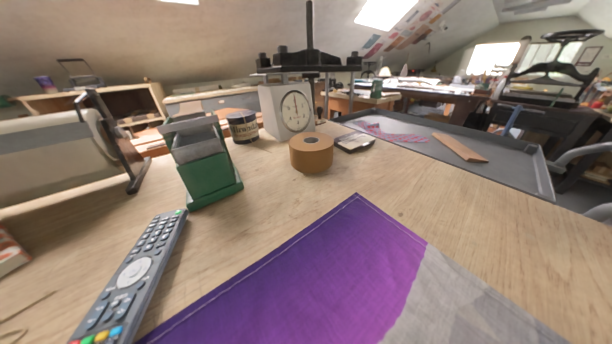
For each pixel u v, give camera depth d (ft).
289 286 0.509
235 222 0.744
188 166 0.723
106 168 0.876
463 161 1.528
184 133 0.855
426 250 0.588
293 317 0.439
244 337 0.403
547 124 4.536
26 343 0.374
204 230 0.706
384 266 0.550
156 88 5.585
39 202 0.884
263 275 0.540
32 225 0.729
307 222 0.736
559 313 0.397
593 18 11.085
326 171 1.095
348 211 0.779
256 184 0.994
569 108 4.161
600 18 10.489
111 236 0.677
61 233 0.689
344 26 8.268
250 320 0.434
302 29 7.380
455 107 6.190
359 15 8.562
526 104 4.795
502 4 11.565
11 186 0.672
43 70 4.278
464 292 0.463
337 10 7.065
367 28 9.140
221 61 7.199
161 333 0.405
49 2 3.190
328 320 0.431
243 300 0.476
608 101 12.502
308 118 1.672
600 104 4.504
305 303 0.468
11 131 0.653
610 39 11.568
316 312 0.448
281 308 0.458
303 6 6.223
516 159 1.528
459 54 20.393
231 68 7.911
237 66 7.961
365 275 0.528
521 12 12.528
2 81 4.011
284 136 1.556
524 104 4.793
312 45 3.066
